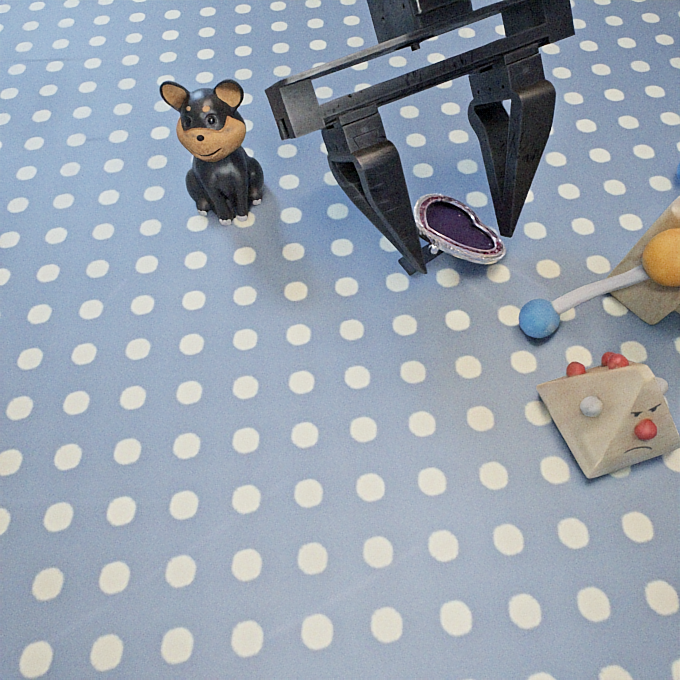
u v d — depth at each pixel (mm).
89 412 294
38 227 360
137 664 236
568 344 305
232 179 339
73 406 296
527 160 298
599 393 254
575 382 265
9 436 289
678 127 388
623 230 344
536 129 289
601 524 258
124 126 406
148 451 282
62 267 343
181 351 311
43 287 336
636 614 239
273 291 329
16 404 297
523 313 297
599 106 401
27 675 235
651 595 243
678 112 395
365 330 314
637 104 401
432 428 284
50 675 235
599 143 382
